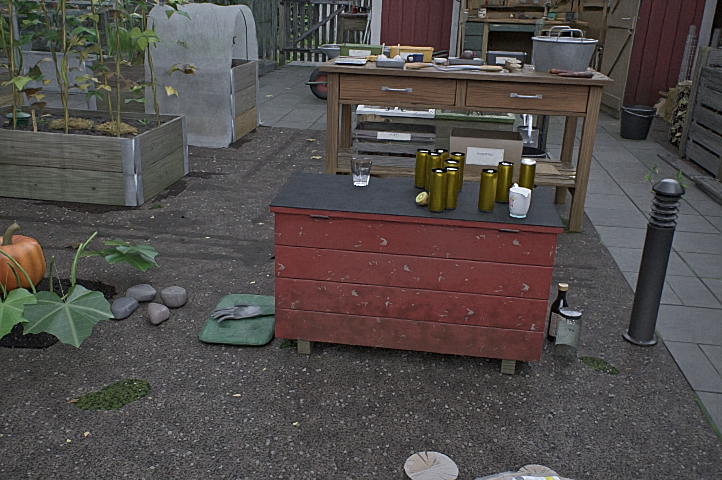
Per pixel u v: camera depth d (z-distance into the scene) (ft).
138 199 12.883
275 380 7.434
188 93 18.133
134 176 12.709
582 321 9.086
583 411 7.090
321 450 6.346
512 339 7.538
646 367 8.030
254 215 12.759
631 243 12.057
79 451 6.202
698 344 8.591
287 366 7.717
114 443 6.322
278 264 7.590
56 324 7.231
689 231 12.790
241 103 18.939
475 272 7.337
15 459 6.077
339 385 7.393
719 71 16.914
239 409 6.899
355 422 6.778
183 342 8.148
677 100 20.430
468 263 7.313
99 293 7.681
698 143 18.283
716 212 14.012
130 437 6.411
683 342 8.643
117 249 9.152
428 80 12.003
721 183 15.699
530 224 7.045
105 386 7.199
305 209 7.299
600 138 21.028
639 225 13.018
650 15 25.479
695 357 8.266
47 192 13.042
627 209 14.005
